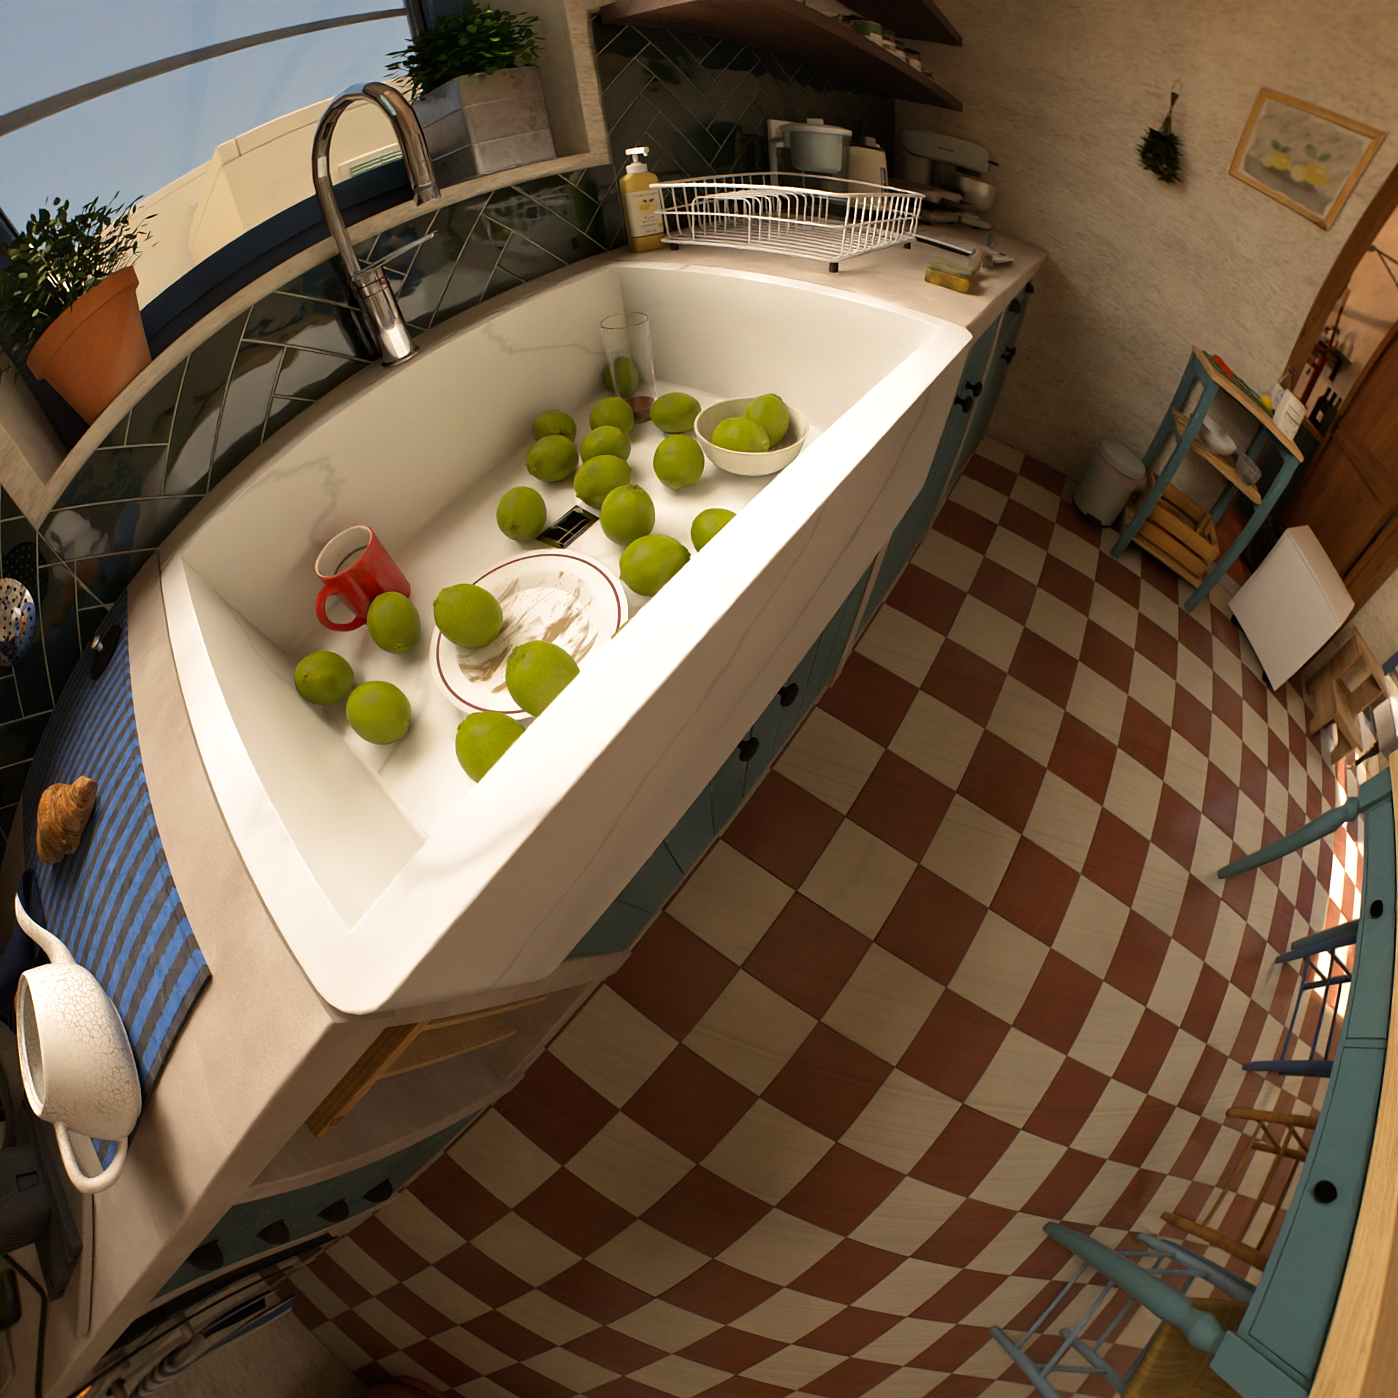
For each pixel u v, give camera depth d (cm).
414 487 55.9
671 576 46.0
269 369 37.9
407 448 51.9
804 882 98.9
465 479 61.7
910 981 85.8
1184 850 86.0
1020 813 99.9
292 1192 22.1
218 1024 14.2
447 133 33.1
